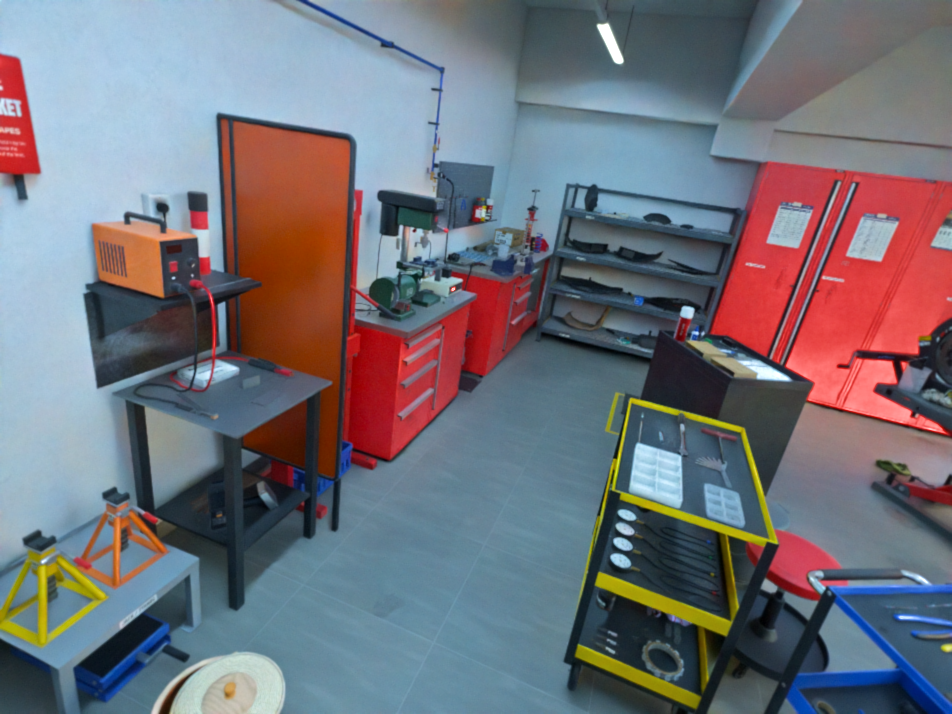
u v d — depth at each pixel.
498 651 1.993
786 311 4.718
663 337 3.033
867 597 1.315
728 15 4.406
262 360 2.147
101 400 1.865
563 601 2.263
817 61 2.453
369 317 2.822
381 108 3.049
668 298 5.193
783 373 2.726
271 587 2.121
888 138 4.336
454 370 3.715
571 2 4.640
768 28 2.617
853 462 3.910
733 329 4.899
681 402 2.831
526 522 2.717
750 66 3.046
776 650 2.060
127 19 1.639
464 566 2.369
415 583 2.239
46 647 1.483
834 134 4.445
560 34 4.919
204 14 1.872
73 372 1.748
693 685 1.757
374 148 3.082
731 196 4.997
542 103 5.150
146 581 1.719
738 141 4.671
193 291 1.771
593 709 1.838
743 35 4.455
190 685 1.448
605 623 1.938
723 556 1.898
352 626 2.005
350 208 1.890
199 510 2.102
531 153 5.509
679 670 1.778
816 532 3.014
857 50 2.207
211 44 1.924
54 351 1.676
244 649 1.864
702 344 2.867
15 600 1.603
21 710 1.606
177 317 2.067
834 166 4.662
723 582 1.773
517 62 5.038
